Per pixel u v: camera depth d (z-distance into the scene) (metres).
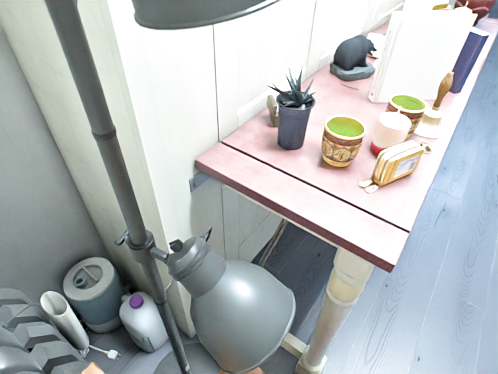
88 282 1.052
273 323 0.454
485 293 1.341
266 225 1.334
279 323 0.459
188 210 0.802
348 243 0.580
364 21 1.310
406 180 0.702
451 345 1.182
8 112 0.756
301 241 1.512
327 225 0.601
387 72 0.891
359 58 1.035
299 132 0.734
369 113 0.905
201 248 0.460
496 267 1.436
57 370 0.555
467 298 1.322
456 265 1.438
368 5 1.270
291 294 0.517
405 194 0.669
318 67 1.103
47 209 0.944
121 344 1.150
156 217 0.734
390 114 0.726
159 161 0.641
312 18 0.932
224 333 0.441
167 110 0.601
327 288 0.741
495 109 2.502
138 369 1.093
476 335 1.212
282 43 0.856
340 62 1.046
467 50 0.940
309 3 0.886
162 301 0.635
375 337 1.195
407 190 0.678
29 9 0.563
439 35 0.843
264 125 0.842
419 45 0.852
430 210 1.683
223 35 0.642
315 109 0.911
